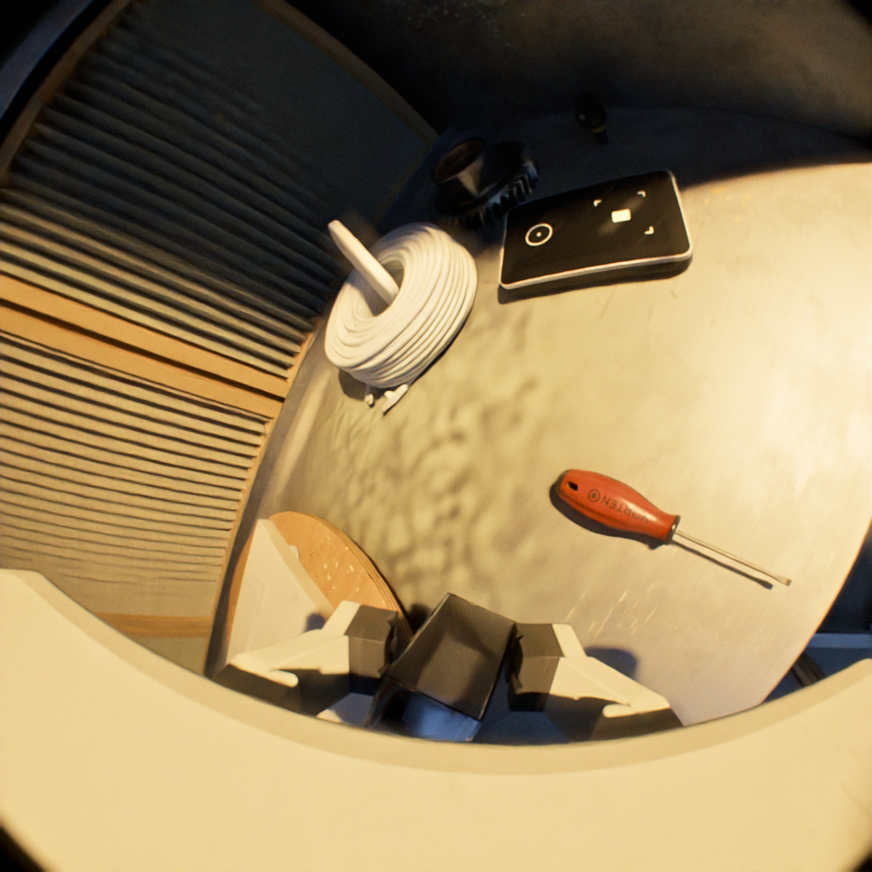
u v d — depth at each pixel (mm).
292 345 443
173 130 205
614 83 212
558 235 236
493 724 195
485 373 275
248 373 401
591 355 223
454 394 289
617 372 209
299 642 59
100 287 233
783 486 132
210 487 439
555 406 231
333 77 275
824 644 404
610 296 221
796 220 135
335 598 261
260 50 208
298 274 401
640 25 131
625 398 202
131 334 278
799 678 304
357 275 336
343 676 64
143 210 231
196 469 420
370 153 384
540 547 214
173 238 281
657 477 180
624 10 123
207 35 158
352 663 66
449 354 304
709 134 180
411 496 292
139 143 197
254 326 402
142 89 158
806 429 128
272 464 468
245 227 326
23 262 161
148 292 290
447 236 278
